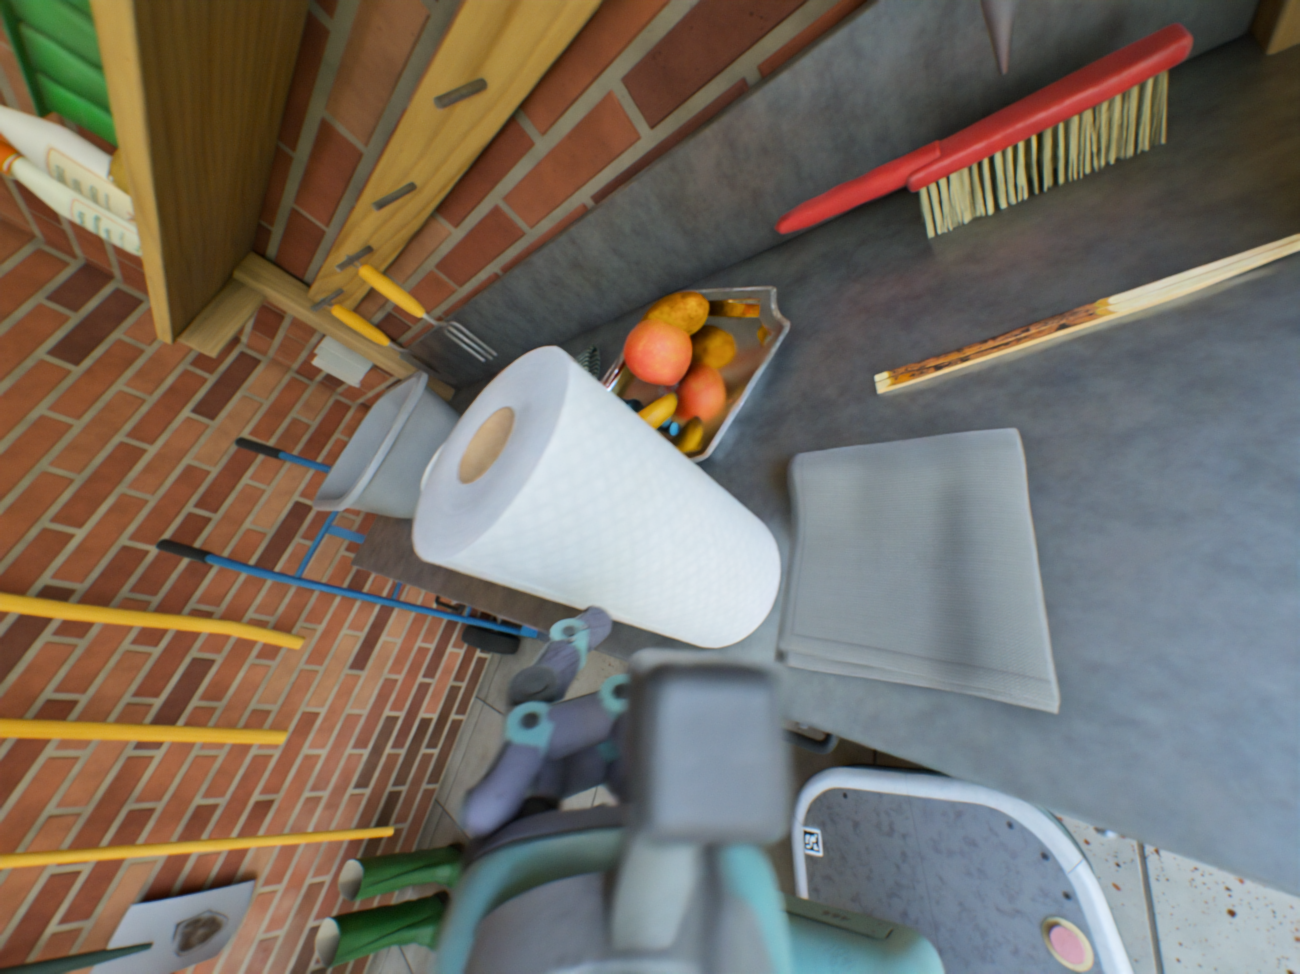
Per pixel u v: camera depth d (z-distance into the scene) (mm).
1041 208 330
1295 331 212
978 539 243
